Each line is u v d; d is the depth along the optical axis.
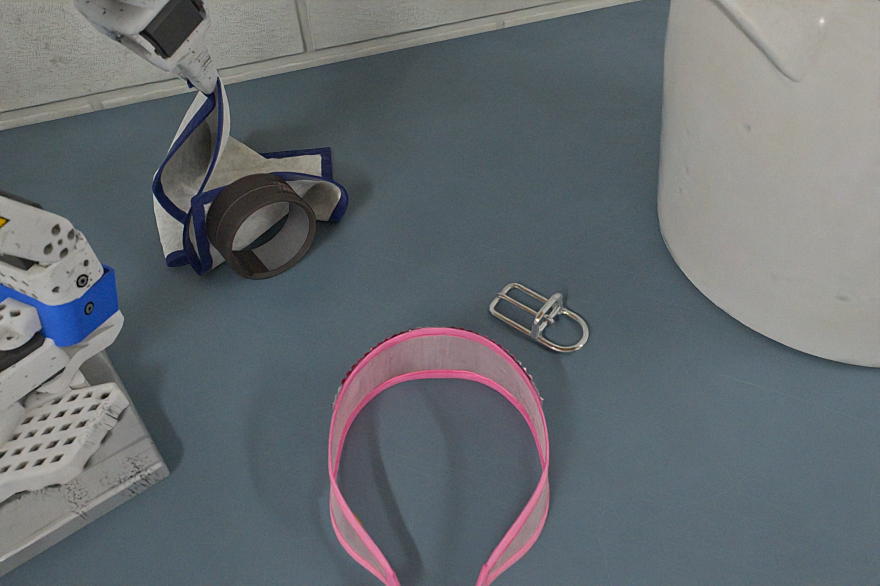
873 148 0.310
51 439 0.380
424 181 0.564
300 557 0.368
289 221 0.510
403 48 0.703
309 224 0.491
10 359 0.361
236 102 0.637
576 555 0.368
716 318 0.470
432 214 0.538
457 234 0.524
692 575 0.360
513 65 0.673
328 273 0.499
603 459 0.403
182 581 0.361
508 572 0.362
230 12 0.616
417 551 0.370
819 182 0.337
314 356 0.452
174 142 0.487
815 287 0.393
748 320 0.455
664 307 0.476
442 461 0.403
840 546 0.369
